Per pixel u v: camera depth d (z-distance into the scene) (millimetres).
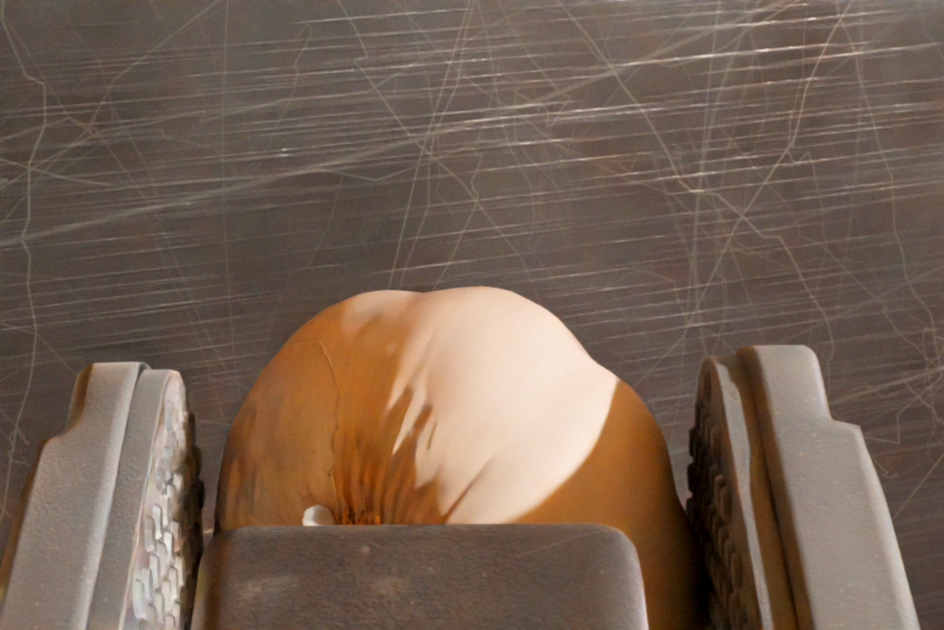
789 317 382
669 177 365
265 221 335
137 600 186
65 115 317
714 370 201
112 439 200
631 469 202
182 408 216
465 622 133
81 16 315
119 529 190
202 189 329
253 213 334
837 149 379
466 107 346
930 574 408
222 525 222
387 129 341
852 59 376
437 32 341
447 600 134
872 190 384
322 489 207
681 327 373
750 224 374
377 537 140
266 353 340
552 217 357
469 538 139
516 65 348
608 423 202
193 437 223
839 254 384
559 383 204
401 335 208
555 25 350
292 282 339
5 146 314
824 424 191
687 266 371
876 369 393
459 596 135
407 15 338
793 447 188
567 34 351
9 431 324
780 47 369
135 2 318
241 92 329
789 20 369
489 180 350
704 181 368
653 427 208
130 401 205
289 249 338
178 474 212
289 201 336
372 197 342
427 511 201
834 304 386
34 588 184
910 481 401
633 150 361
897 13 378
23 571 186
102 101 319
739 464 188
